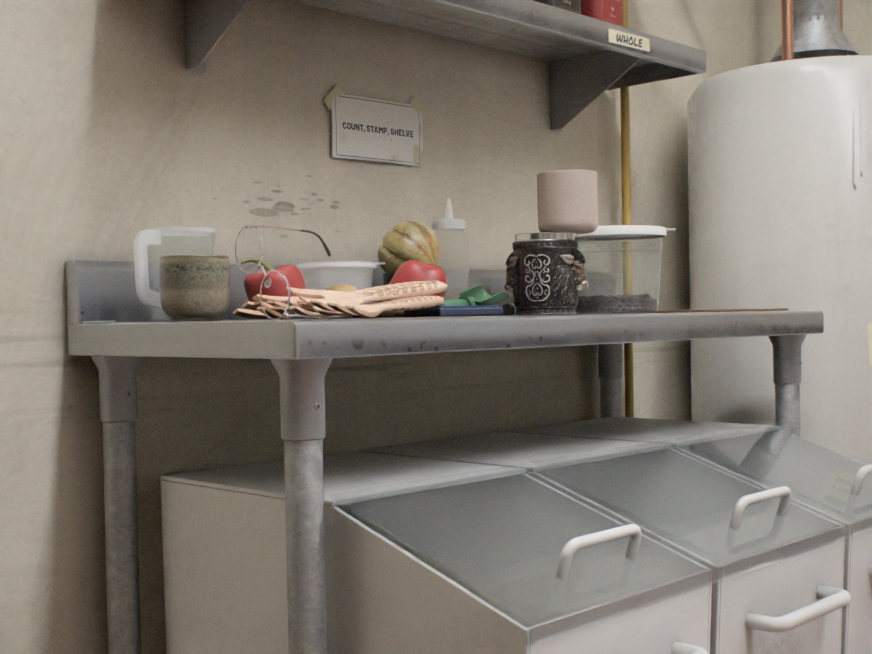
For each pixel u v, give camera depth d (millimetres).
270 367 1694
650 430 1905
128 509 1447
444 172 1961
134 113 1529
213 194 1620
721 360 2209
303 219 1738
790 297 2101
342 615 1221
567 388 2208
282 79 1708
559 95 2149
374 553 1183
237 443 1651
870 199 2066
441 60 1955
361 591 1199
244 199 1659
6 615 1402
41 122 1434
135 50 1530
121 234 1515
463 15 1818
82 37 1474
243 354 1198
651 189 2414
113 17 1506
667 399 2459
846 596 1427
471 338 1324
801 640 1443
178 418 1580
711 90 2214
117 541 1443
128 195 1523
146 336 1327
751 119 2135
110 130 1503
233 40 1644
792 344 1946
